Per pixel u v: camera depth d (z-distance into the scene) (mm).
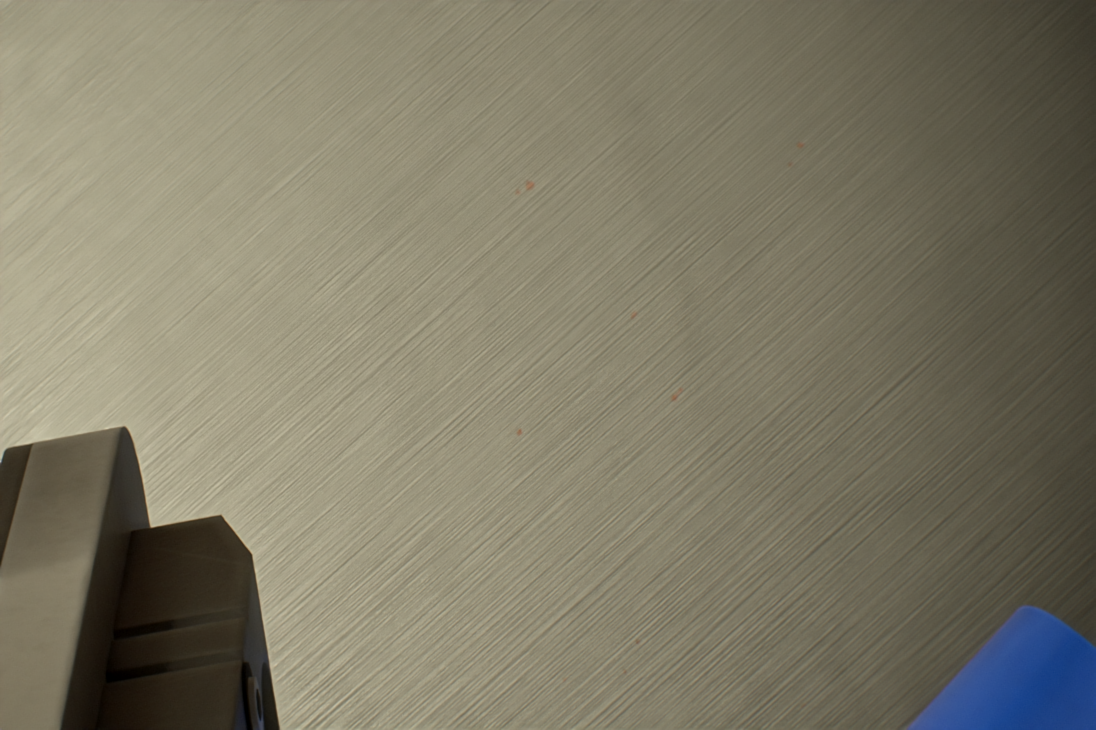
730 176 416
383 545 412
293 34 445
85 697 143
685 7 427
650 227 417
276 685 410
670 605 397
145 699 146
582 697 396
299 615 412
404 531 412
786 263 409
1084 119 403
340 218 432
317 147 437
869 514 393
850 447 397
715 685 391
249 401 426
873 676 385
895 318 401
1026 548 385
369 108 437
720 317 409
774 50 421
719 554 397
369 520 414
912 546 390
